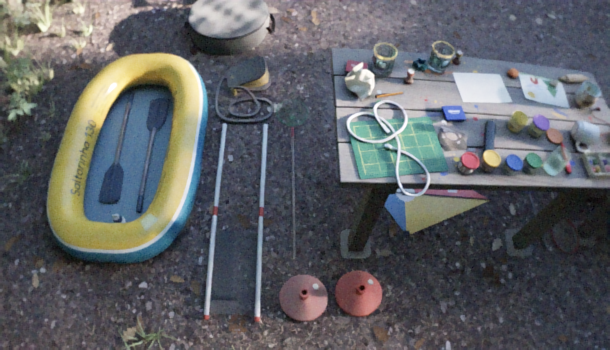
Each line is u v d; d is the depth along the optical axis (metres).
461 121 1.440
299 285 1.849
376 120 1.423
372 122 1.418
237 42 2.504
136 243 1.784
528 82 1.555
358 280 1.866
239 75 2.413
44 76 2.464
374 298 1.837
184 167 1.969
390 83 1.514
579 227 2.036
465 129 1.424
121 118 2.319
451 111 1.439
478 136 1.411
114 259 1.798
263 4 2.622
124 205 2.054
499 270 1.941
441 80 1.536
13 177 2.121
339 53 1.582
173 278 1.893
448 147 1.381
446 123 1.432
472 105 1.480
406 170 1.330
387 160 1.346
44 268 1.881
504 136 1.416
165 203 1.867
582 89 1.450
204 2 2.634
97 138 2.198
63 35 2.680
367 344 1.768
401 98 1.481
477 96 1.501
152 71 2.308
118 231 1.796
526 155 1.325
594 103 1.455
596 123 1.477
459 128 1.425
